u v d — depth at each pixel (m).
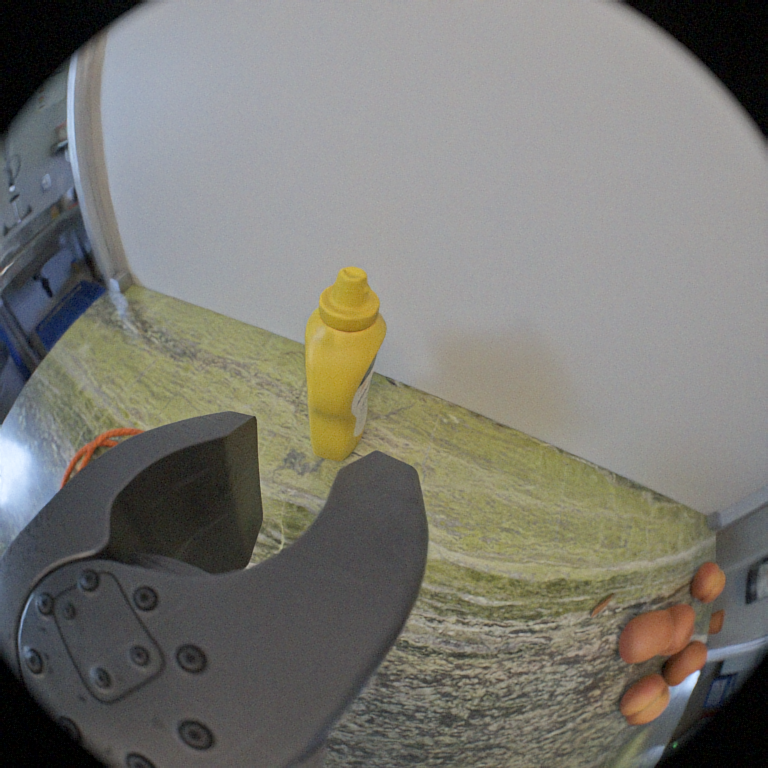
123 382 0.297
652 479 0.315
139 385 0.301
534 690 0.161
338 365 0.188
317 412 0.227
